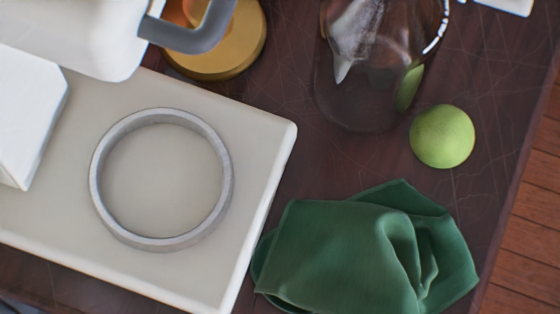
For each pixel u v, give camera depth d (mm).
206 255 846
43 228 849
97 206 833
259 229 857
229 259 845
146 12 446
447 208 887
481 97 910
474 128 904
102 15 419
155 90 877
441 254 871
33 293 868
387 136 901
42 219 851
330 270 858
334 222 860
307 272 857
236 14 907
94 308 865
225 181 839
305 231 870
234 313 865
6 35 451
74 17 419
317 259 858
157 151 865
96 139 867
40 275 871
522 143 901
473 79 914
